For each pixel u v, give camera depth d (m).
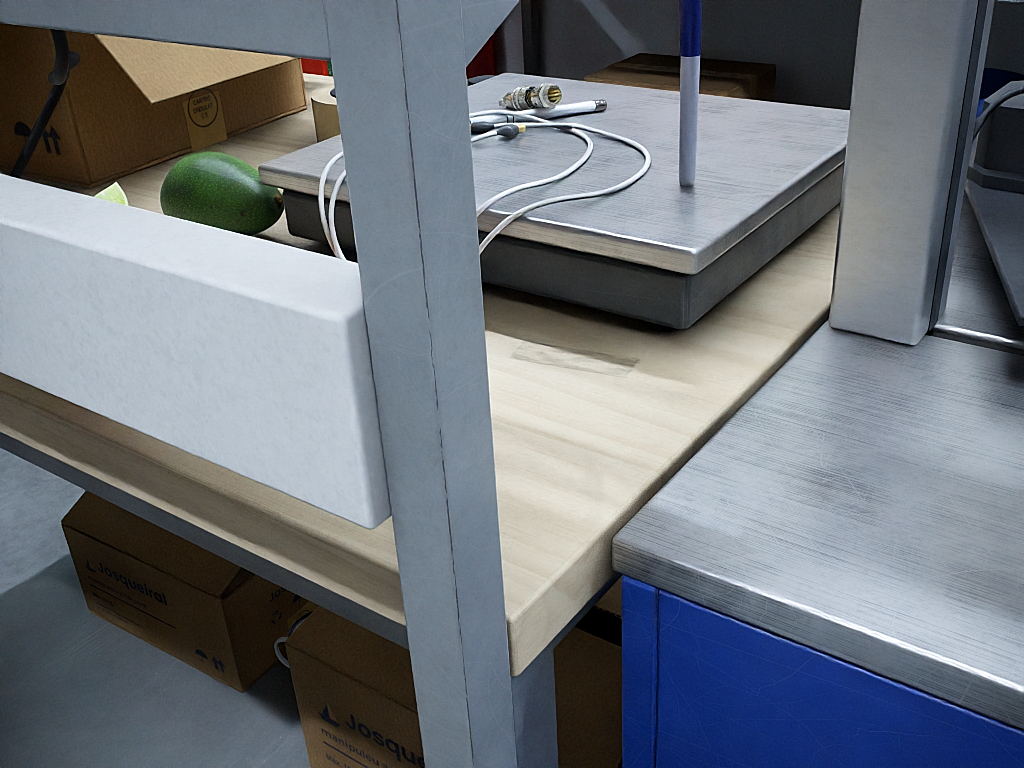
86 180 0.982
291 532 0.514
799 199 0.735
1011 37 2.589
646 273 0.634
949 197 0.601
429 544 0.398
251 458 0.426
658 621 0.493
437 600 0.410
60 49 0.490
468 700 0.429
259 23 0.337
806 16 2.856
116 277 0.428
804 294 0.703
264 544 0.534
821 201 0.773
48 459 0.710
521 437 0.567
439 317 0.350
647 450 0.549
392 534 0.498
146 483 0.581
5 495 2.001
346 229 0.772
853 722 0.449
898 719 0.434
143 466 0.574
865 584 0.450
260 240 0.422
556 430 0.571
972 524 0.481
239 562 0.616
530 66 3.367
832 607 0.438
